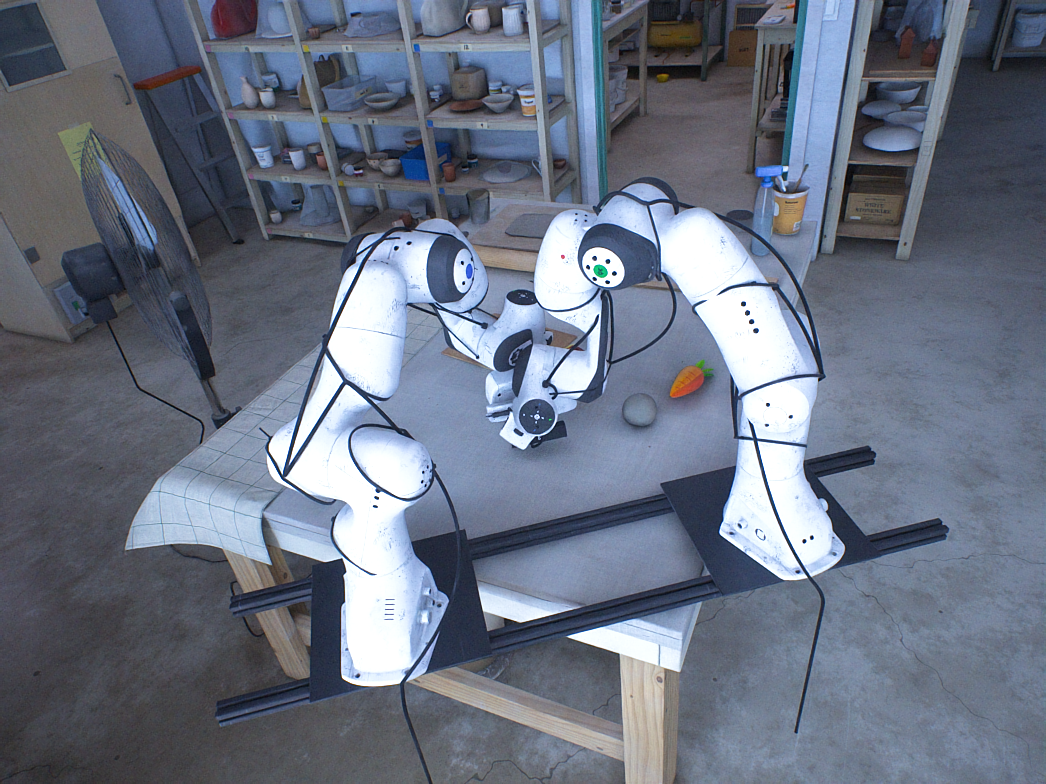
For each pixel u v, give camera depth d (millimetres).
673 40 7148
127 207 2008
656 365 1879
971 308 3420
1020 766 1797
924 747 1851
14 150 3531
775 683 2022
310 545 1587
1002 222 4076
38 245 3703
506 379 1652
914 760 1828
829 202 3828
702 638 2155
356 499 1052
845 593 2234
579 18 3682
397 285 1076
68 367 3771
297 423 1010
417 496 1049
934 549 2336
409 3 3599
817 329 3403
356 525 1095
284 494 1617
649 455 1606
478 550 1398
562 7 3633
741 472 1296
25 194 3608
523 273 2364
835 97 3443
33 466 3130
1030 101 5599
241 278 4437
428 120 3873
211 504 1631
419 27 3916
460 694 1888
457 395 1856
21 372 3774
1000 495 2491
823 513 1279
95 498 2924
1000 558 2286
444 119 3829
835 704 1959
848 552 1298
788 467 1241
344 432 1067
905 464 2649
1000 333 3240
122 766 2013
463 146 4302
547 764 1902
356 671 1190
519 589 1361
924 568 2281
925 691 1966
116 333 4019
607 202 1208
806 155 3640
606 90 5364
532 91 3620
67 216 3808
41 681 2259
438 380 1918
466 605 1283
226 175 5289
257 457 1729
